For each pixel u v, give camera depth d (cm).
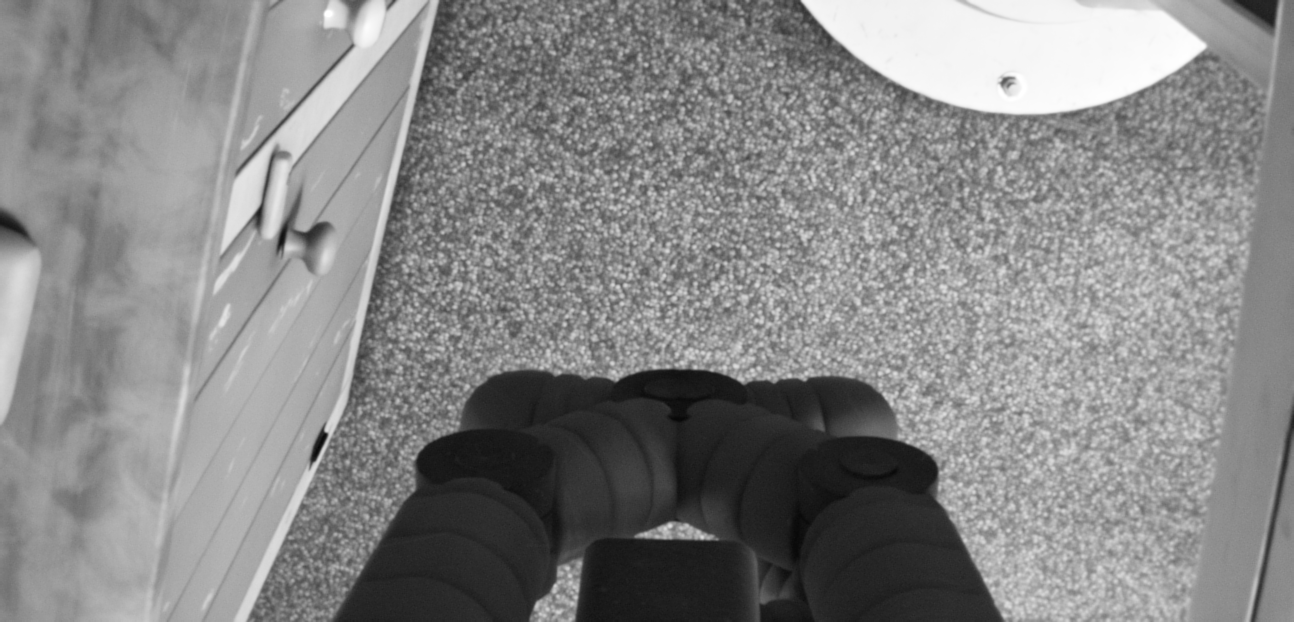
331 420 149.9
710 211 150.8
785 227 151.0
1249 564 32.1
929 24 138.4
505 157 149.9
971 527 161.9
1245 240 148.9
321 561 167.3
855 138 147.4
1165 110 144.7
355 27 87.6
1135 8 125.9
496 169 150.4
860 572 18.2
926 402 157.0
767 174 149.2
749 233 151.4
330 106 98.8
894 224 150.3
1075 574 163.4
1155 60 138.4
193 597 95.8
